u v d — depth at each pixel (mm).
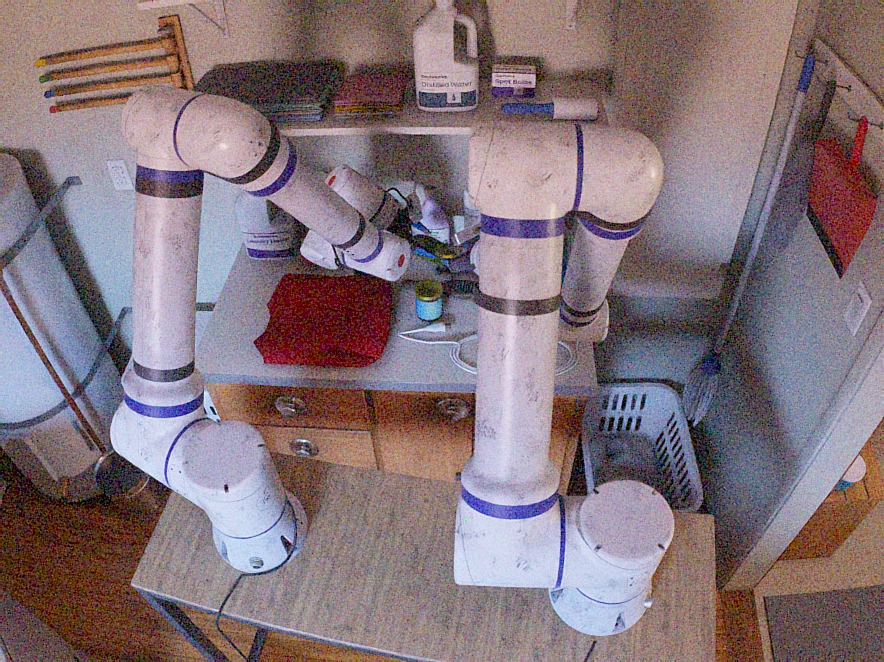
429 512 1367
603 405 2612
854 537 2200
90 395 2181
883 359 1256
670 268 1905
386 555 1299
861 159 1311
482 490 1005
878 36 1178
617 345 2365
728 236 1807
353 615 1210
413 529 1340
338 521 1356
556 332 961
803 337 1636
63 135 1853
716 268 1893
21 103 1767
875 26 1184
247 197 1866
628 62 1474
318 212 1197
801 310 1651
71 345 2049
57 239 2161
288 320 1811
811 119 1552
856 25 1264
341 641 1173
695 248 1846
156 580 1254
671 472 2471
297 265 1992
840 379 1423
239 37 1630
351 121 1531
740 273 2088
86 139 1864
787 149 1581
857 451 1496
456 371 1682
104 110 1791
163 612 1348
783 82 1603
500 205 883
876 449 2469
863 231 1238
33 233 1803
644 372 2459
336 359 1690
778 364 1795
